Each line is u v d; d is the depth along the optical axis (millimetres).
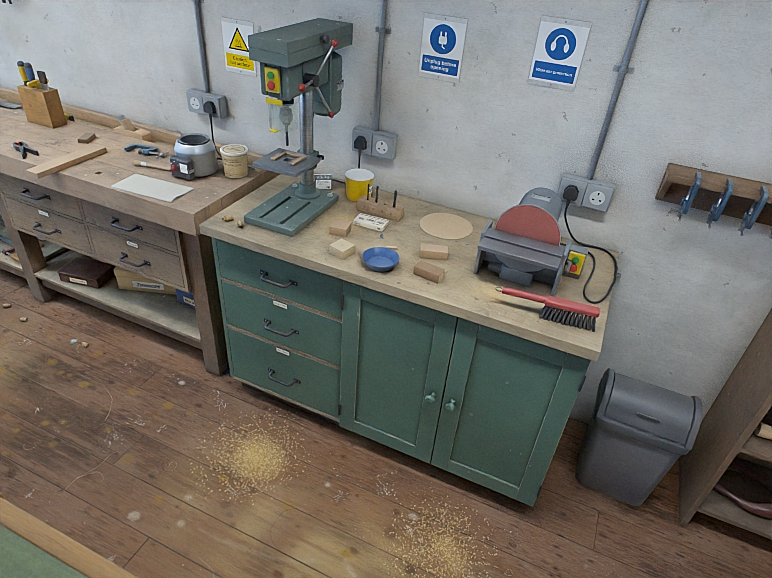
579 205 1848
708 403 2081
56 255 3147
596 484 2076
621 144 1735
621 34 1582
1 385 2325
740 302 1835
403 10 1802
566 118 1764
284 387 2207
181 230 1942
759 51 1470
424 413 1903
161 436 2168
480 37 1746
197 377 2443
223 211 1945
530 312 1580
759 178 1624
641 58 1592
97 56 2465
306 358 2052
